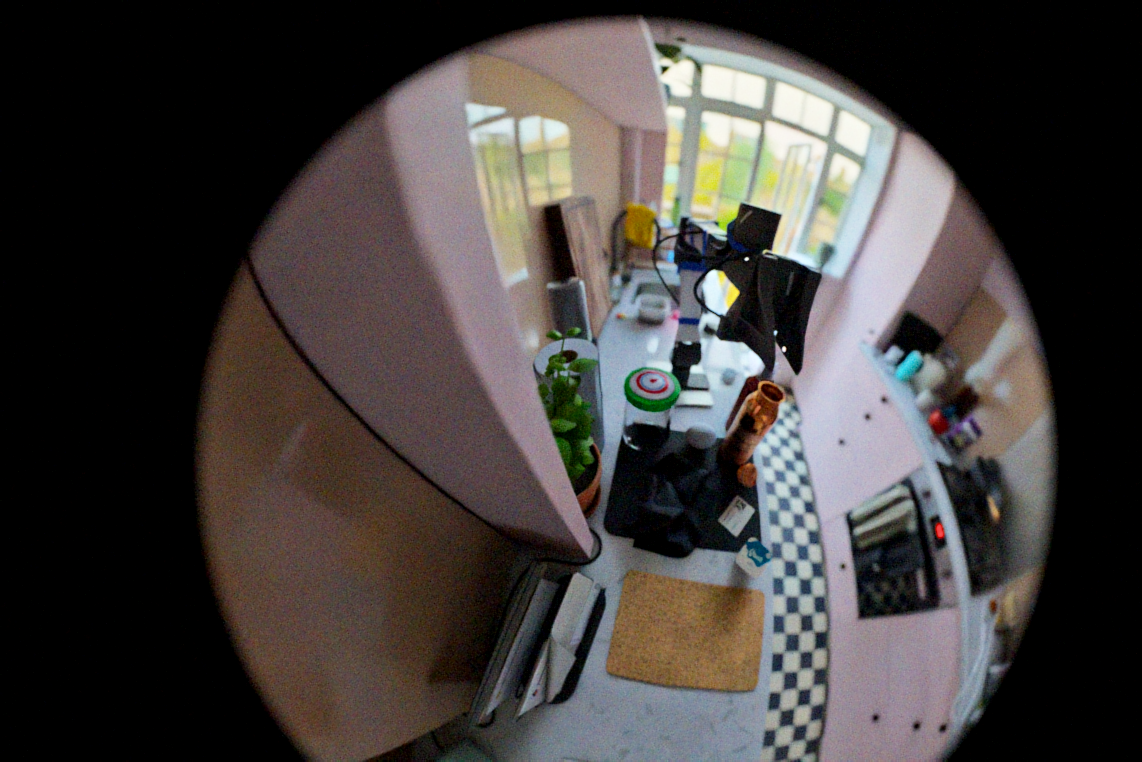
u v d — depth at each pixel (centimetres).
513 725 30.6
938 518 56.4
